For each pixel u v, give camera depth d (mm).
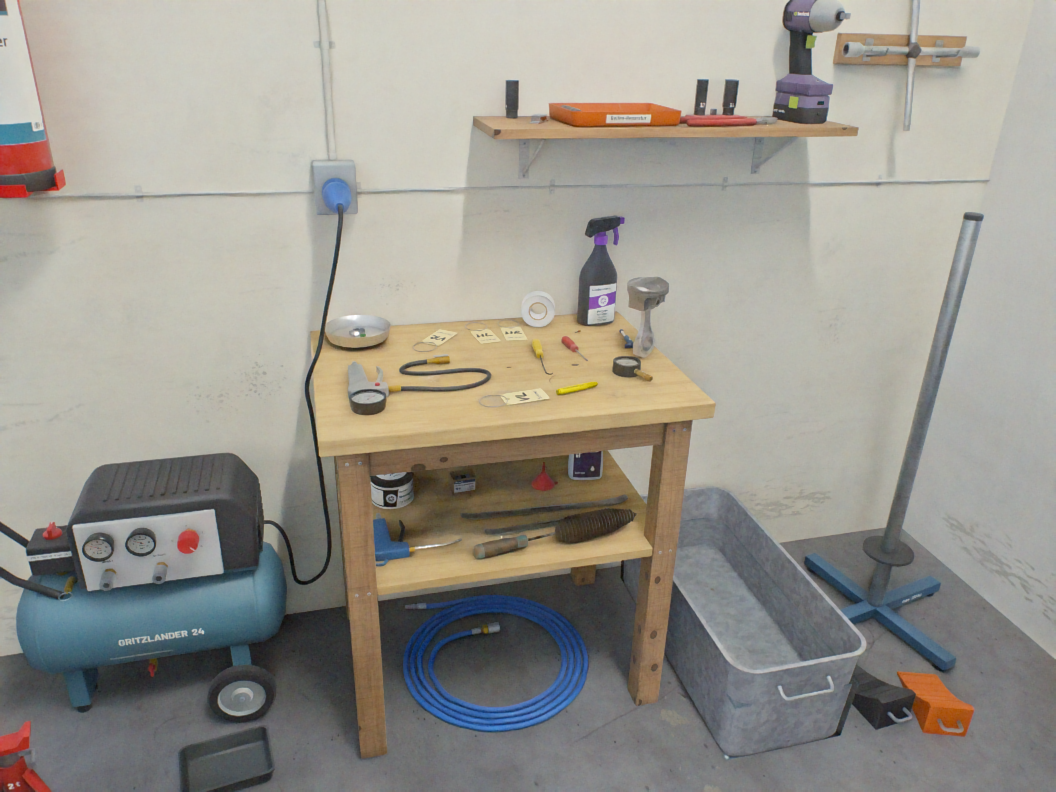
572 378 1727
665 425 1674
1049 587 2181
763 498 2533
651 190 2018
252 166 1759
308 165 1787
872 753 1883
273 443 2035
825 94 1860
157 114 1671
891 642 2222
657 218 2053
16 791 1554
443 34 1749
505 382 1698
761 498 2531
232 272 1839
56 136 1641
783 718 1836
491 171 1897
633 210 2028
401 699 1989
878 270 2293
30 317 1768
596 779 1798
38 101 1516
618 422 1597
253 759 1817
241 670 1857
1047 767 1862
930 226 2277
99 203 1711
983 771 1847
